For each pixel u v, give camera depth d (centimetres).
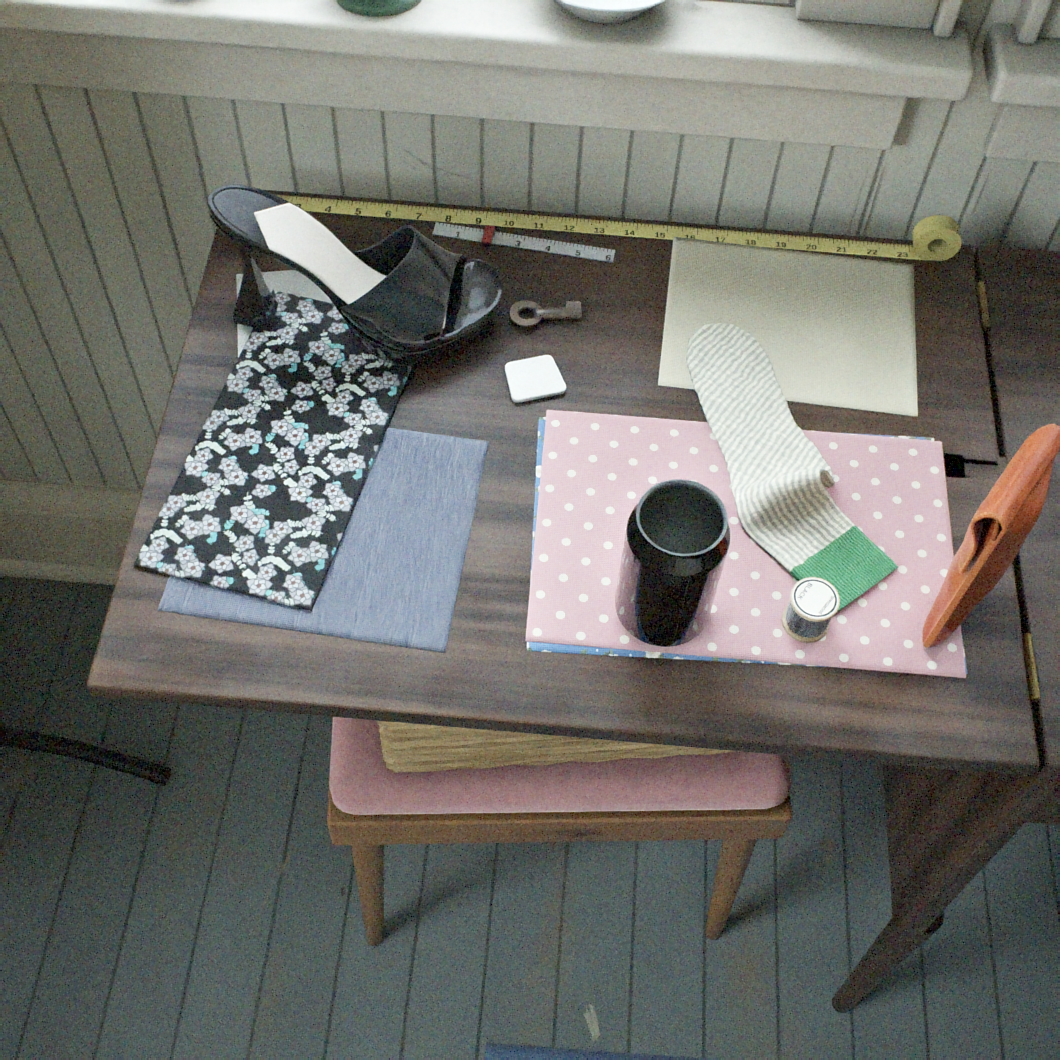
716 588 88.4
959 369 106.8
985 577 86.0
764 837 126.4
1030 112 106.6
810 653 92.7
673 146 114.4
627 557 86.3
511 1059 148.6
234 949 154.2
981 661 92.9
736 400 103.9
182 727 168.6
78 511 166.9
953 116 109.6
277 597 93.5
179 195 123.6
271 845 160.9
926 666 92.4
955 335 108.7
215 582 94.0
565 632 93.0
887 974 139.6
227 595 93.8
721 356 106.2
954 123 110.1
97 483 165.1
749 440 101.8
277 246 97.6
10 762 165.5
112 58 109.2
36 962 152.8
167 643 91.8
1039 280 112.2
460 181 119.6
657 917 157.6
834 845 162.9
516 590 94.8
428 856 160.7
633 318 108.6
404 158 117.8
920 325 109.1
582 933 156.4
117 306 137.3
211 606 93.3
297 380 103.8
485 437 101.9
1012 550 84.4
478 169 118.2
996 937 157.5
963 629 94.2
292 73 109.0
